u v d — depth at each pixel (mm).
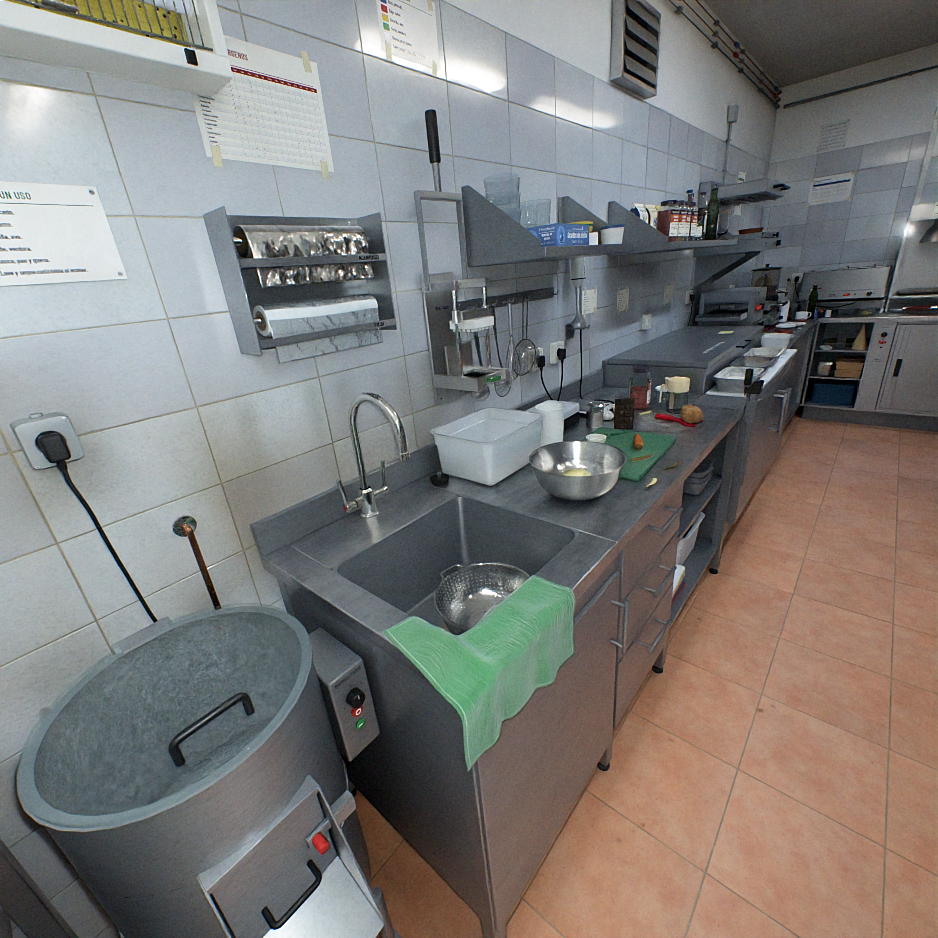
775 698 1633
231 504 1066
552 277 1887
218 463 1027
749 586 2187
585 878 1205
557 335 2000
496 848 910
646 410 1932
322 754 811
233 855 660
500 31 1417
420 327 1399
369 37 1104
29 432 745
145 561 953
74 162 762
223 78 820
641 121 2208
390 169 1216
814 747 1461
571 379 2168
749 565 2332
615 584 1147
